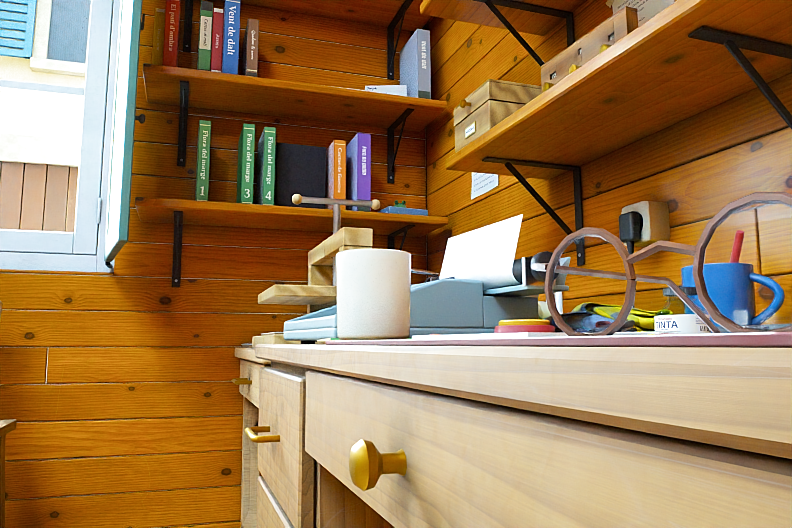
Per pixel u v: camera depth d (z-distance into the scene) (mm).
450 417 319
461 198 1740
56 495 1559
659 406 168
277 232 1824
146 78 1588
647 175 1040
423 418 354
